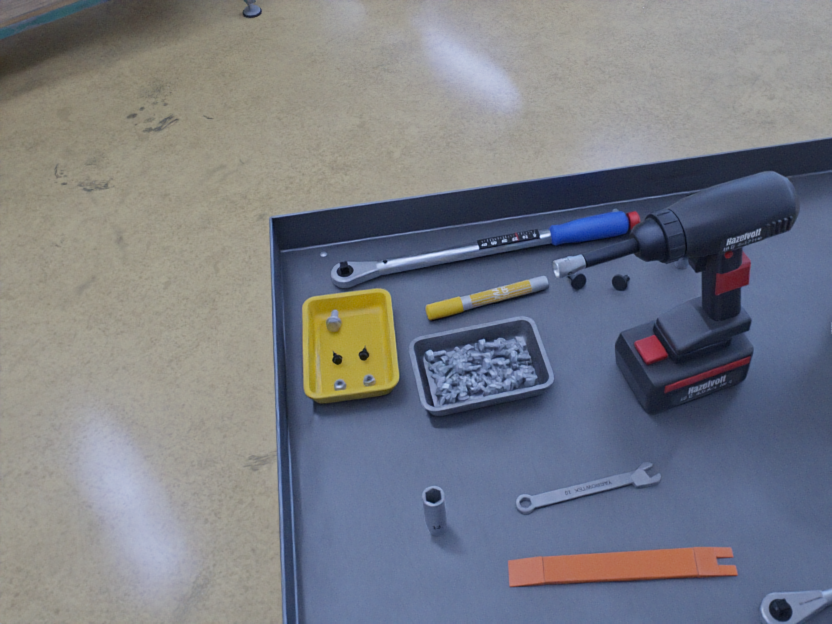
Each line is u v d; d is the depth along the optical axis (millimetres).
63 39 2986
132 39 2978
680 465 944
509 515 910
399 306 1097
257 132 2640
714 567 865
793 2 3053
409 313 1090
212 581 1728
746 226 854
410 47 2917
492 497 923
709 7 3042
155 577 1736
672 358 969
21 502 1849
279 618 1678
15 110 2732
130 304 2203
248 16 3048
